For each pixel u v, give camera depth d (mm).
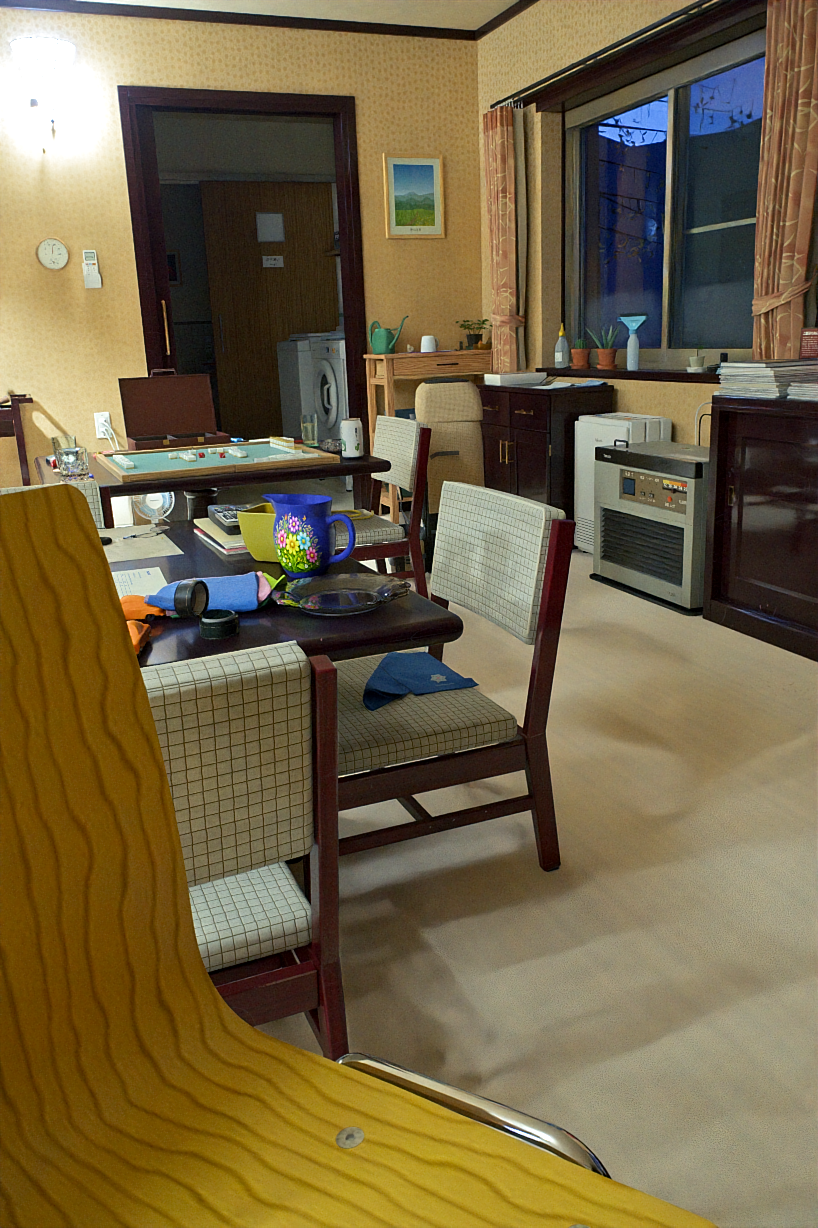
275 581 1498
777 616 2977
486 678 2783
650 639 3067
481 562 1842
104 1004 731
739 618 3088
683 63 3753
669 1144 1179
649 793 2062
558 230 4692
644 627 3191
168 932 770
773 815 1950
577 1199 585
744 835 1879
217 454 3223
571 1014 1409
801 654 2855
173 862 763
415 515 3360
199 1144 673
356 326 5093
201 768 931
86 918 710
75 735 695
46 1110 684
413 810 1712
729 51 3520
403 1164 629
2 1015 668
